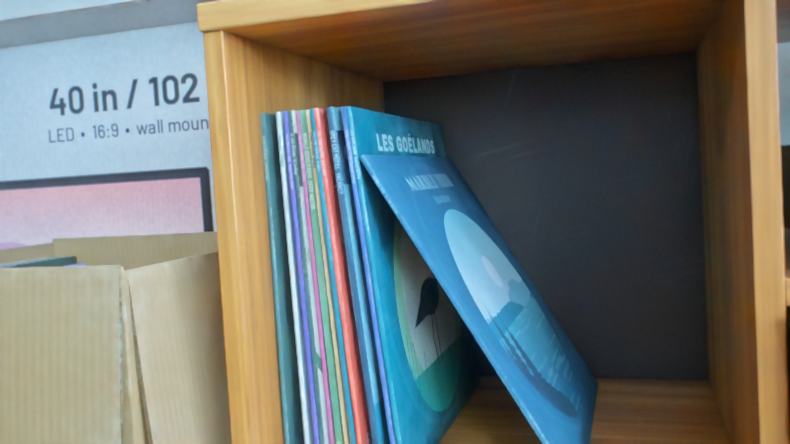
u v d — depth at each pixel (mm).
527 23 640
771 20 491
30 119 1027
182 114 958
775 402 506
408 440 644
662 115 874
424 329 733
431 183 761
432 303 772
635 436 713
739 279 579
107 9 914
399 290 676
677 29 713
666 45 807
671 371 890
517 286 819
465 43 720
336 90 816
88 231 1013
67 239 988
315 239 642
